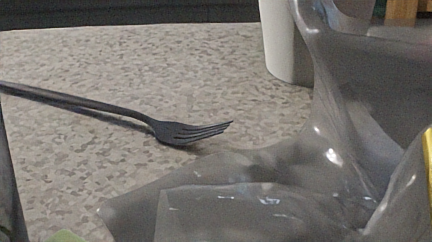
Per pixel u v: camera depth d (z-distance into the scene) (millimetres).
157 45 503
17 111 444
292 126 420
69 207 371
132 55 492
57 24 2611
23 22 2645
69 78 472
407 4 1108
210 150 404
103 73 475
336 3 404
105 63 485
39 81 471
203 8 2664
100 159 401
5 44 517
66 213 367
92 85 463
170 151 404
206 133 398
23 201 376
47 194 379
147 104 443
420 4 1119
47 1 2687
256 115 429
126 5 2698
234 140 410
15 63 493
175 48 498
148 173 390
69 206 371
